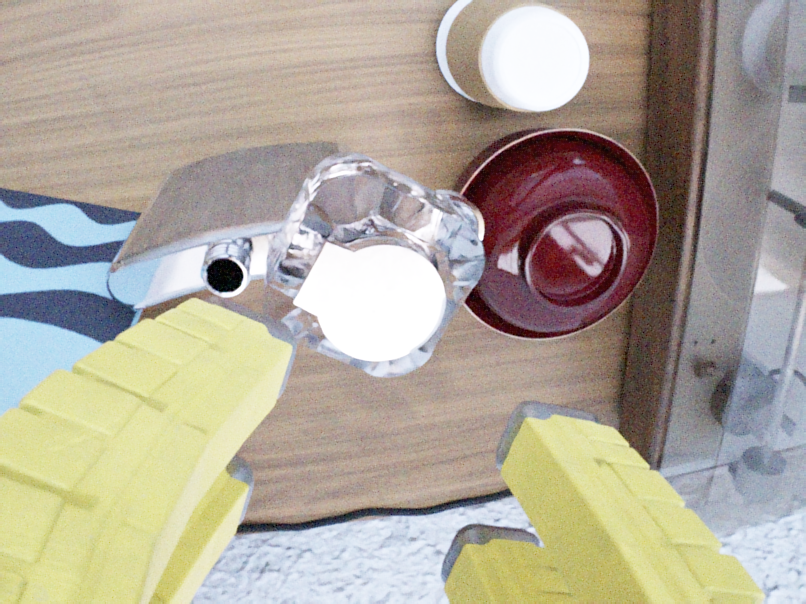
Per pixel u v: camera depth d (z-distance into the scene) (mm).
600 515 96
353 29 366
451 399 483
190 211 291
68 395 74
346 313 215
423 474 509
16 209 346
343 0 358
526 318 365
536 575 125
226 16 351
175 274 264
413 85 385
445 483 517
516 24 276
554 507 107
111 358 86
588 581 93
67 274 298
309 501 504
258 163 347
